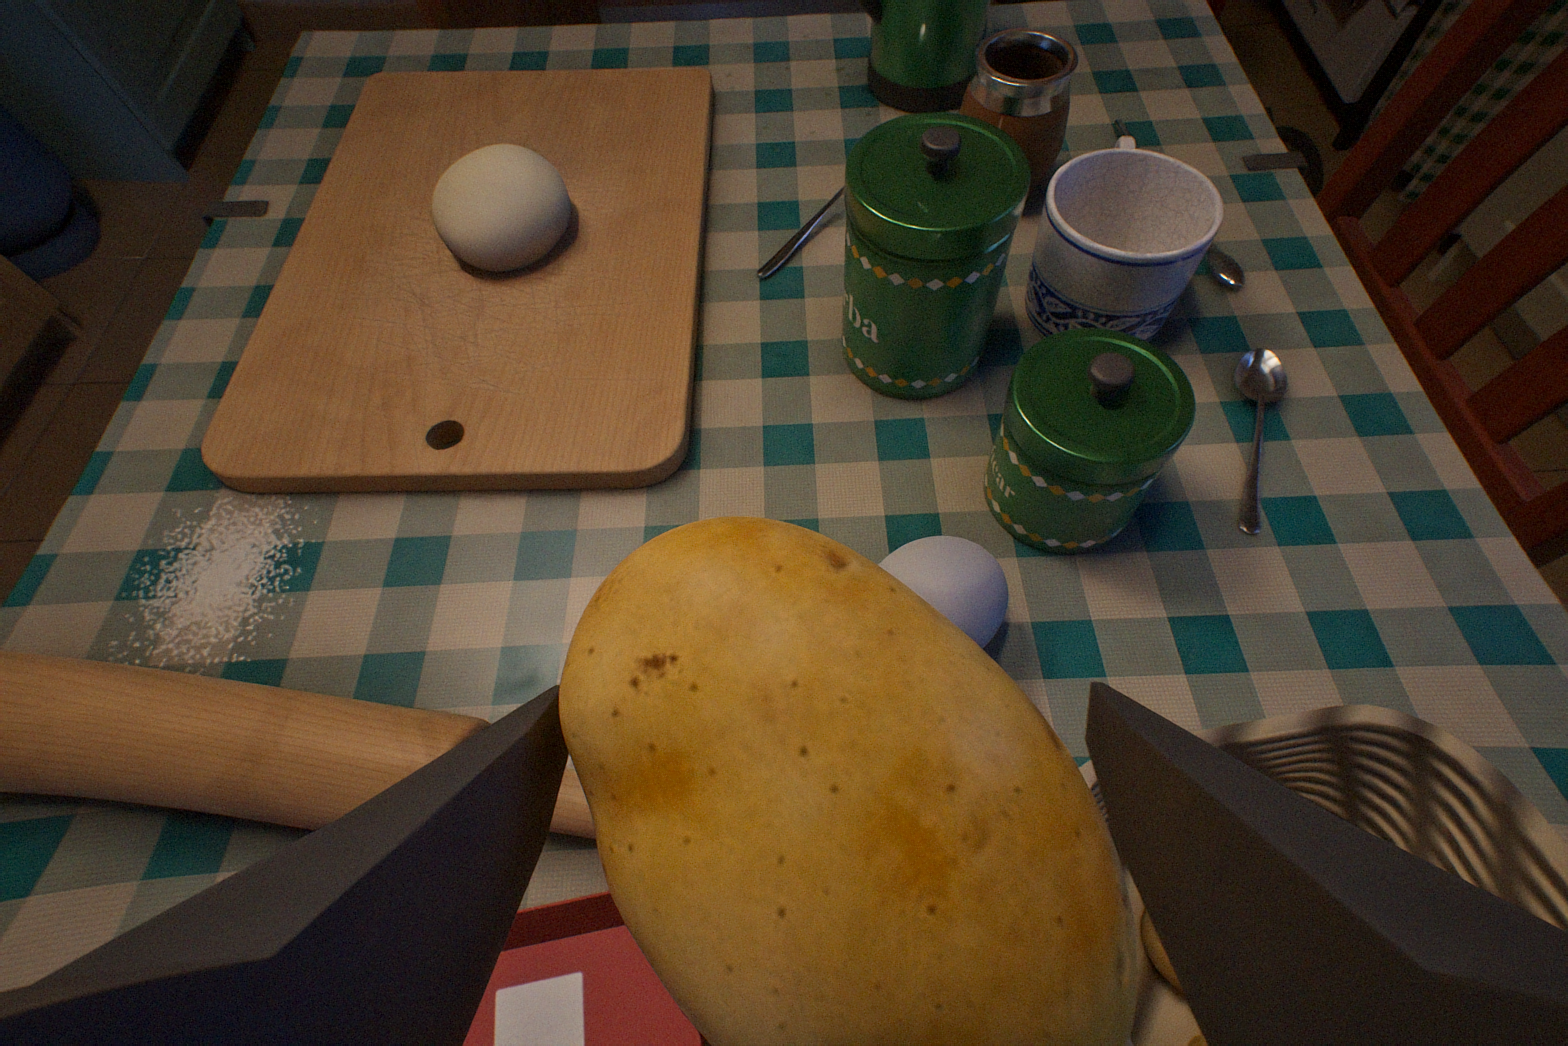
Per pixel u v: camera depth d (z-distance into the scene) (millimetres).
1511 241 633
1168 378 402
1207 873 92
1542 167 1377
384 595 450
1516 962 67
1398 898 73
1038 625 430
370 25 2110
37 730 360
